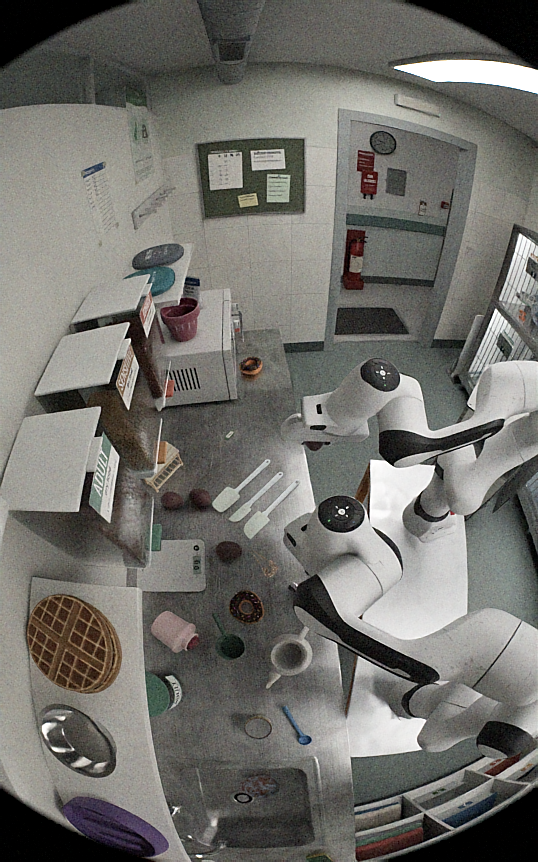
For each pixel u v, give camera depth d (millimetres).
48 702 301
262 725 581
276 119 1316
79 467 416
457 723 336
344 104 1206
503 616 272
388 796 723
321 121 1328
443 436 529
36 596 432
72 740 258
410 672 283
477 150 1317
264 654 731
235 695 682
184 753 540
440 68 485
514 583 1537
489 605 1486
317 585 420
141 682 363
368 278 3695
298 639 729
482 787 375
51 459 424
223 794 511
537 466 1239
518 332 1666
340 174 1650
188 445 1211
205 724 615
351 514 454
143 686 364
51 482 400
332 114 1279
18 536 450
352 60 770
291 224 1963
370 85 1048
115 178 873
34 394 517
